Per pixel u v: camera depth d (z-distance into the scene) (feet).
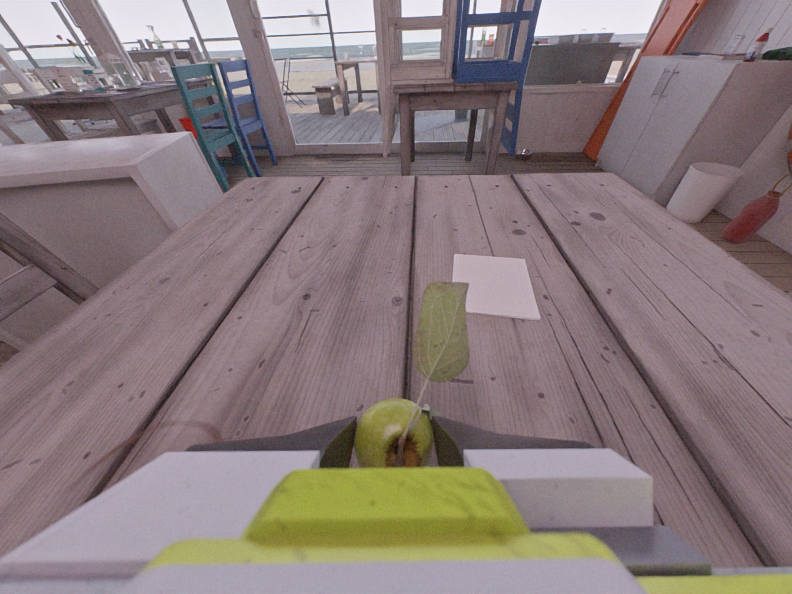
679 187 5.866
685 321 0.804
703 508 0.493
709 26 6.582
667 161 6.044
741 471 0.527
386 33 5.014
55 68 5.752
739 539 0.462
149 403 0.671
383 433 0.343
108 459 0.580
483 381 0.690
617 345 0.757
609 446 0.572
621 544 0.167
